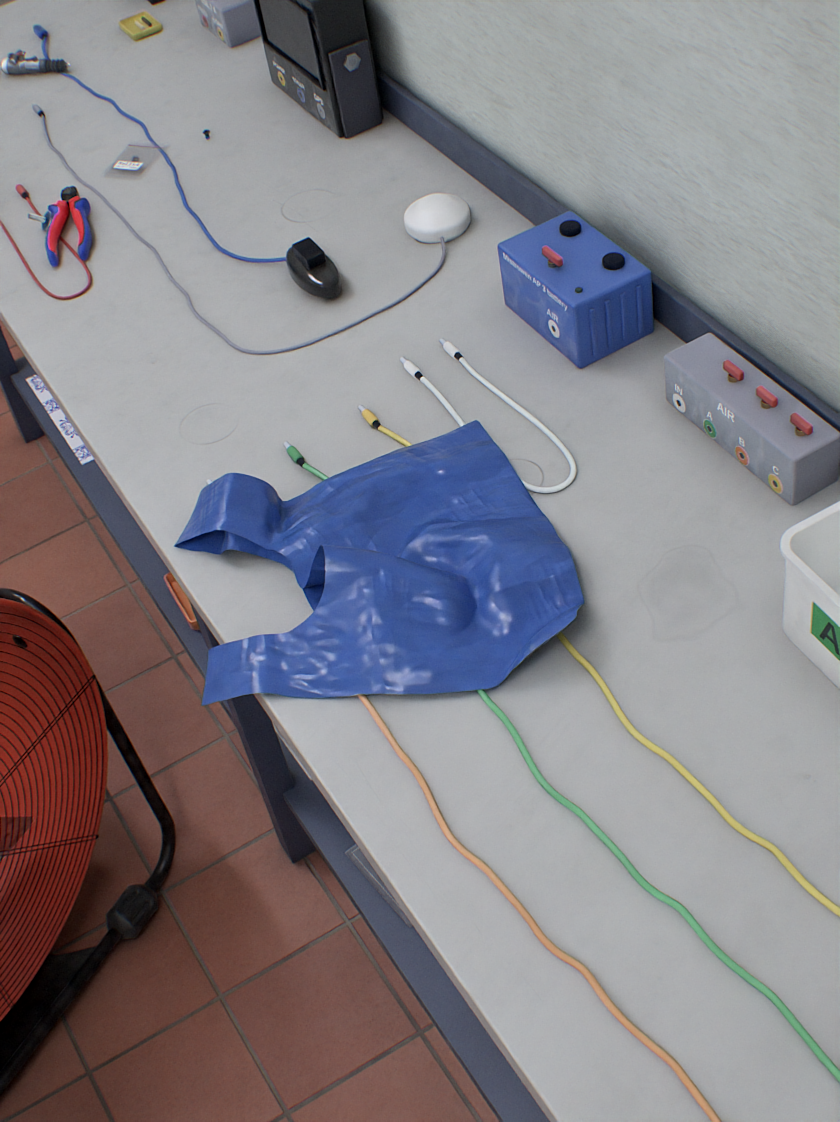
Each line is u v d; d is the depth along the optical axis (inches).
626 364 63.63
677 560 55.59
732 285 59.93
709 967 44.24
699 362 59.34
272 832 87.88
